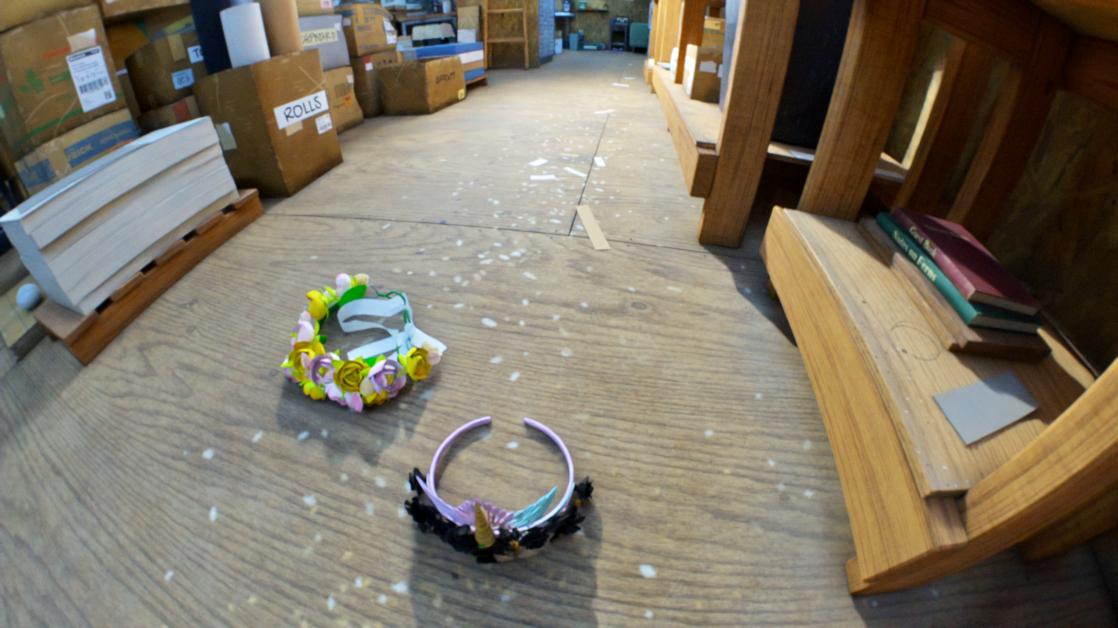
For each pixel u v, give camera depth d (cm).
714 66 93.1
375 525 31.5
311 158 100.6
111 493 27.4
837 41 50.8
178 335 50.4
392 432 40.0
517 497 34.7
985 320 24.6
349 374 40.9
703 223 69.8
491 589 27.7
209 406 40.2
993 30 24.0
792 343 50.8
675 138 91.5
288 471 34.8
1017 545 21.6
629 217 80.9
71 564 18.9
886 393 23.8
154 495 29.0
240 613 22.3
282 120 85.7
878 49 32.0
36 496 22.6
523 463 37.7
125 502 27.2
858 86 35.6
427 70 156.6
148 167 51.7
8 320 43.7
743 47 48.5
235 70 70.8
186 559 24.7
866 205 91.3
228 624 21.2
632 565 29.3
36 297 48.0
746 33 47.0
